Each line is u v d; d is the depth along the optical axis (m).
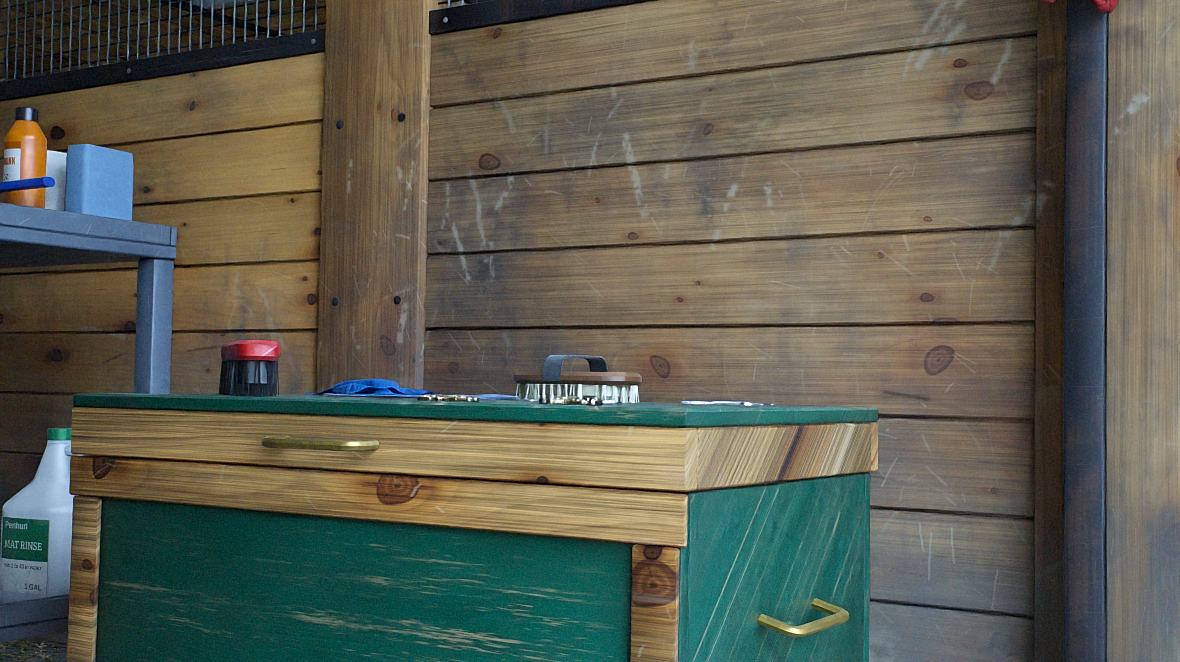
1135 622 1.715
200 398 1.640
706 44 2.171
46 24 5.803
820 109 2.062
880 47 2.015
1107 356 1.747
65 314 2.995
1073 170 1.772
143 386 2.338
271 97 2.686
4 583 2.289
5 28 3.236
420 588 1.457
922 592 1.946
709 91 2.165
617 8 2.264
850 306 2.022
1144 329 1.724
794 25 2.091
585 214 2.281
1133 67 1.745
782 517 1.483
